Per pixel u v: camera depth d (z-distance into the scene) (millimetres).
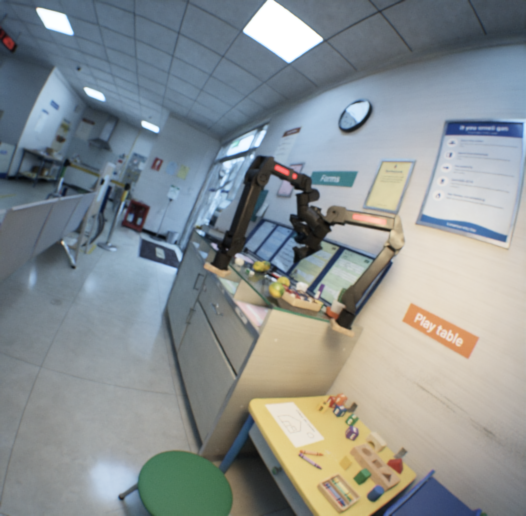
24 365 803
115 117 6528
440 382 722
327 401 982
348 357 1120
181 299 1780
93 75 3508
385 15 1023
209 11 1522
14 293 1178
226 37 1877
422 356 823
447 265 848
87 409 847
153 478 518
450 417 633
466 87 863
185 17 1651
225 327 1055
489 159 745
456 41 898
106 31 1974
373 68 1571
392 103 1324
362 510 436
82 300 1657
